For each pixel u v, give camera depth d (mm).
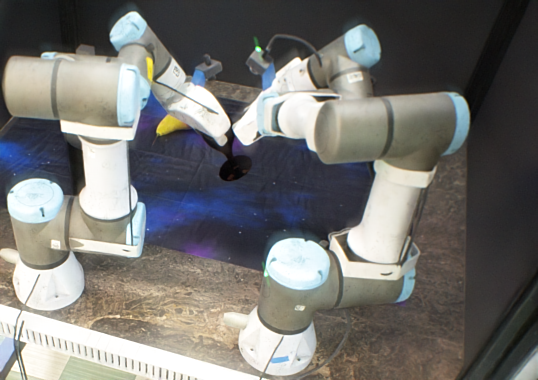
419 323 1075
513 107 1131
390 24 1366
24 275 1056
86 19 1596
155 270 1154
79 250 995
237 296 1113
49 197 965
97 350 1047
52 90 775
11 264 1160
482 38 1326
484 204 1148
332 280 884
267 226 1235
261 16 1445
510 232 961
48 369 1948
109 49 1637
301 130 842
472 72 1382
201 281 1136
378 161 793
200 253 1183
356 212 1266
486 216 1114
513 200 988
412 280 899
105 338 1051
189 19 1507
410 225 815
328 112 728
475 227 1167
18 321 1074
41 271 1039
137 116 824
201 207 1272
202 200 1286
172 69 1049
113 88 766
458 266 1168
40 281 1049
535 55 1082
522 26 1221
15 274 1102
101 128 803
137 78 788
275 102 890
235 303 1102
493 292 964
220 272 1152
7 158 1375
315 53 957
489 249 1044
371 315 1086
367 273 877
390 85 1463
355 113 717
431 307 1100
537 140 951
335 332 1061
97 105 777
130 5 1531
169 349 1034
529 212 901
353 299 903
